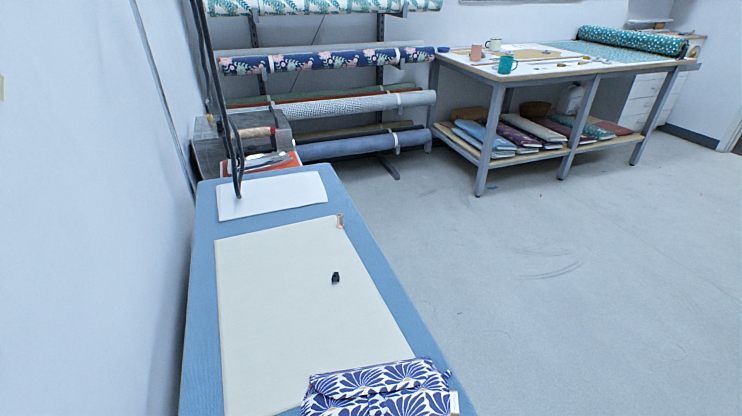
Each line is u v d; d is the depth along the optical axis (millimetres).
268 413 520
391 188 2819
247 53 2302
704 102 3499
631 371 1533
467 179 2953
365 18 2667
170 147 1119
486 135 2455
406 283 1957
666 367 1550
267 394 544
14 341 324
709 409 1401
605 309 1816
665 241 2285
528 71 2282
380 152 3230
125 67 814
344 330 642
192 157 1502
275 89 2707
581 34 3287
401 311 680
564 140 2722
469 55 2660
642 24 3593
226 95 2611
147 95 962
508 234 2333
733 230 2389
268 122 1471
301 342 620
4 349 311
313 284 736
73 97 531
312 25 2568
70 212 461
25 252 361
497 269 2056
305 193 1030
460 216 2502
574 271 2047
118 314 541
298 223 914
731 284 1970
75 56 565
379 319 663
